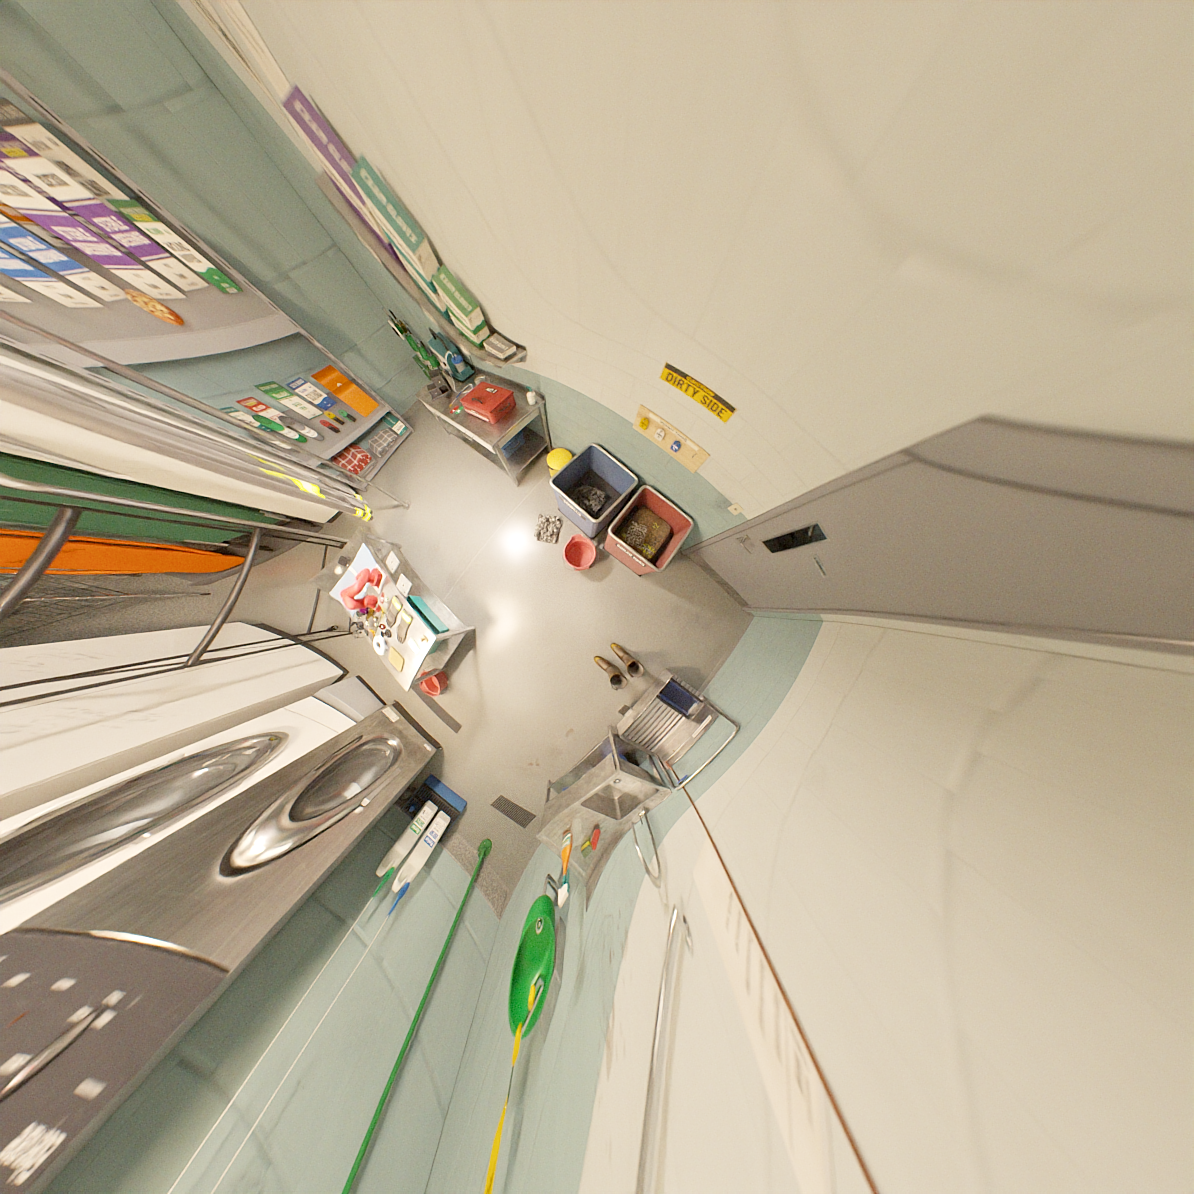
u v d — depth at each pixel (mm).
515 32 629
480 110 728
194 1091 1568
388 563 2212
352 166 1133
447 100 780
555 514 2617
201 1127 1555
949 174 434
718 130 493
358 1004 1728
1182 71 402
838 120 446
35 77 1544
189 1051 1586
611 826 1525
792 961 846
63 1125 1114
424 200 1011
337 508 1401
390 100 912
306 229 1799
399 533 2469
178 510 1281
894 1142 750
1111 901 704
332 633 2272
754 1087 870
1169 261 442
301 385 1900
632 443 1667
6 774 1522
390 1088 1672
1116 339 472
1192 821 720
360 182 1060
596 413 1595
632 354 895
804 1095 814
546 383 1546
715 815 1118
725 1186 893
